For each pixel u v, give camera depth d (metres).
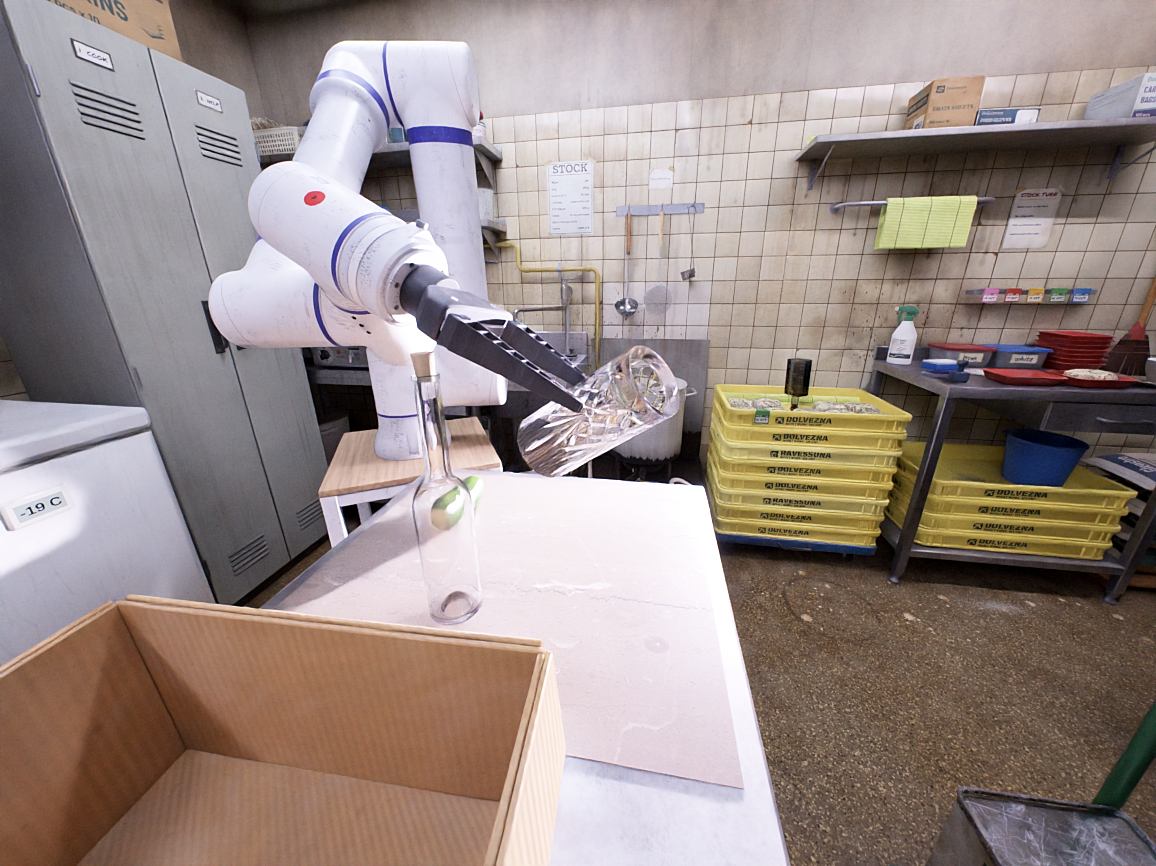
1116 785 0.613
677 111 1.641
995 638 1.322
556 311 1.990
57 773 0.239
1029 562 1.452
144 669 0.284
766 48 1.525
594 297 1.936
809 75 1.527
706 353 1.892
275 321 0.498
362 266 0.373
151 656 0.282
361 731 0.277
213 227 1.300
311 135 0.634
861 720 1.082
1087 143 1.404
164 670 0.285
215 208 1.303
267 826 0.268
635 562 0.530
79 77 0.973
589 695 0.359
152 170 1.131
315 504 1.763
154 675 0.289
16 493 0.813
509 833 0.153
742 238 1.743
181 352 1.229
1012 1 1.361
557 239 1.883
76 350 1.125
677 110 1.640
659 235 1.744
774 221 1.701
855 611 1.444
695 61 1.578
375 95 0.723
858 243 1.671
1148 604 1.443
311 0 1.752
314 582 0.500
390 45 0.731
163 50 1.222
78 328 1.098
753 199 1.689
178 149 1.191
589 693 0.360
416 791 0.287
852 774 0.962
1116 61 1.359
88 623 0.253
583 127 1.719
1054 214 1.520
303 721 0.282
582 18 1.600
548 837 0.204
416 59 0.728
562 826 0.272
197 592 1.166
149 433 1.037
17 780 0.223
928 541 1.530
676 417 1.673
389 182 1.940
